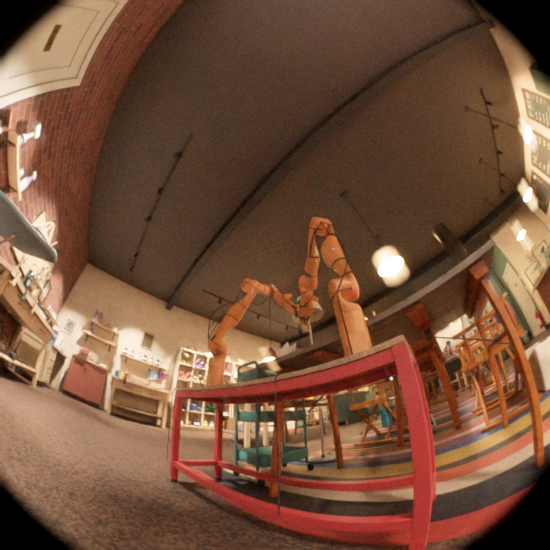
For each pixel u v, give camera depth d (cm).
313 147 193.4
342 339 55.6
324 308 489.9
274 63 130.4
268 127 191.4
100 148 173.8
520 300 206.9
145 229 291.7
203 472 73.9
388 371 51.5
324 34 95.8
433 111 140.6
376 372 54.4
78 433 58.3
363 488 30.5
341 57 117.1
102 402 227.6
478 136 138.0
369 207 272.6
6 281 50.5
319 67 131.2
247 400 86.3
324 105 167.6
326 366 42.8
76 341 251.0
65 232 192.6
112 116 147.2
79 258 285.0
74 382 192.1
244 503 29.2
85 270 332.0
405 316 61.5
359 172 231.1
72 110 76.2
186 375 367.4
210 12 69.2
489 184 194.0
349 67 125.7
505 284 278.4
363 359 37.4
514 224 215.9
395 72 107.1
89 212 250.0
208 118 178.1
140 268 366.1
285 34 100.3
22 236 40.1
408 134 177.5
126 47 65.6
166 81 132.7
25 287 73.9
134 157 200.0
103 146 175.1
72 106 72.2
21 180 58.3
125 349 315.5
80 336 262.7
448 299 55.3
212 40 101.7
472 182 204.2
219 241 297.1
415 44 72.3
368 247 335.3
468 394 142.6
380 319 61.4
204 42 102.2
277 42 109.0
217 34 96.1
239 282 404.0
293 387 45.9
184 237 312.5
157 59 106.6
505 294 278.8
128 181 225.2
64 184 138.3
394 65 108.2
